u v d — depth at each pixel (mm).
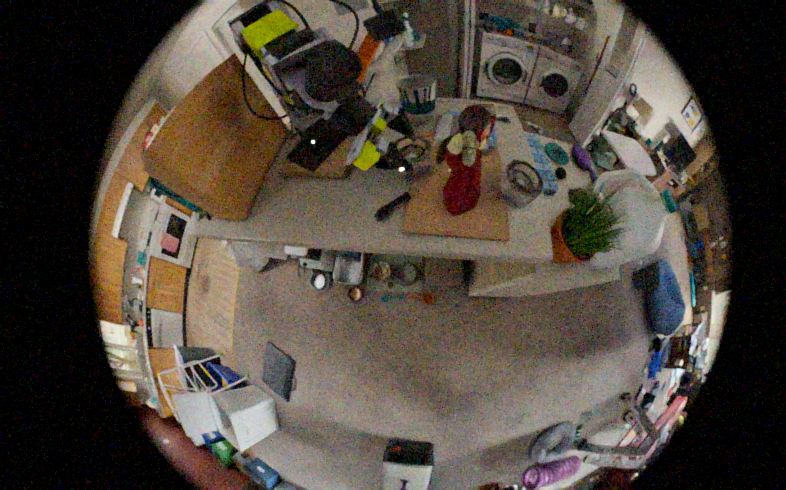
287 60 102
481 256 276
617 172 190
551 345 936
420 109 315
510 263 481
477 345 1022
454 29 782
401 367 1035
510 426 792
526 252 261
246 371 1084
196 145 163
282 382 1023
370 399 981
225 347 1170
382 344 1091
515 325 1023
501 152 320
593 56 573
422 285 1172
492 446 752
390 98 900
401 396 973
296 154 355
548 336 960
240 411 602
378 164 246
